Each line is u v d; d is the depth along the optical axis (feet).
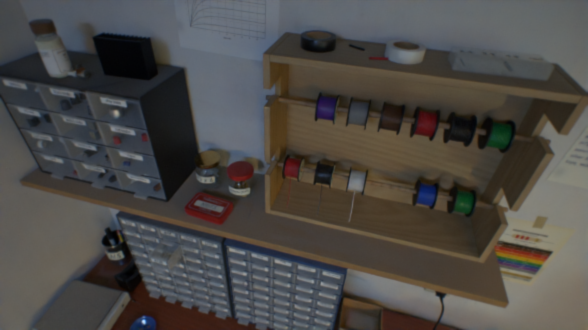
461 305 3.085
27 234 2.853
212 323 3.209
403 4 1.768
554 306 2.768
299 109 2.276
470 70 1.608
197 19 2.133
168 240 2.740
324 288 2.594
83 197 2.503
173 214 2.382
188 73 2.400
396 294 3.255
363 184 2.179
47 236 3.051
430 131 1.829
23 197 2.753
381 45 1.873
